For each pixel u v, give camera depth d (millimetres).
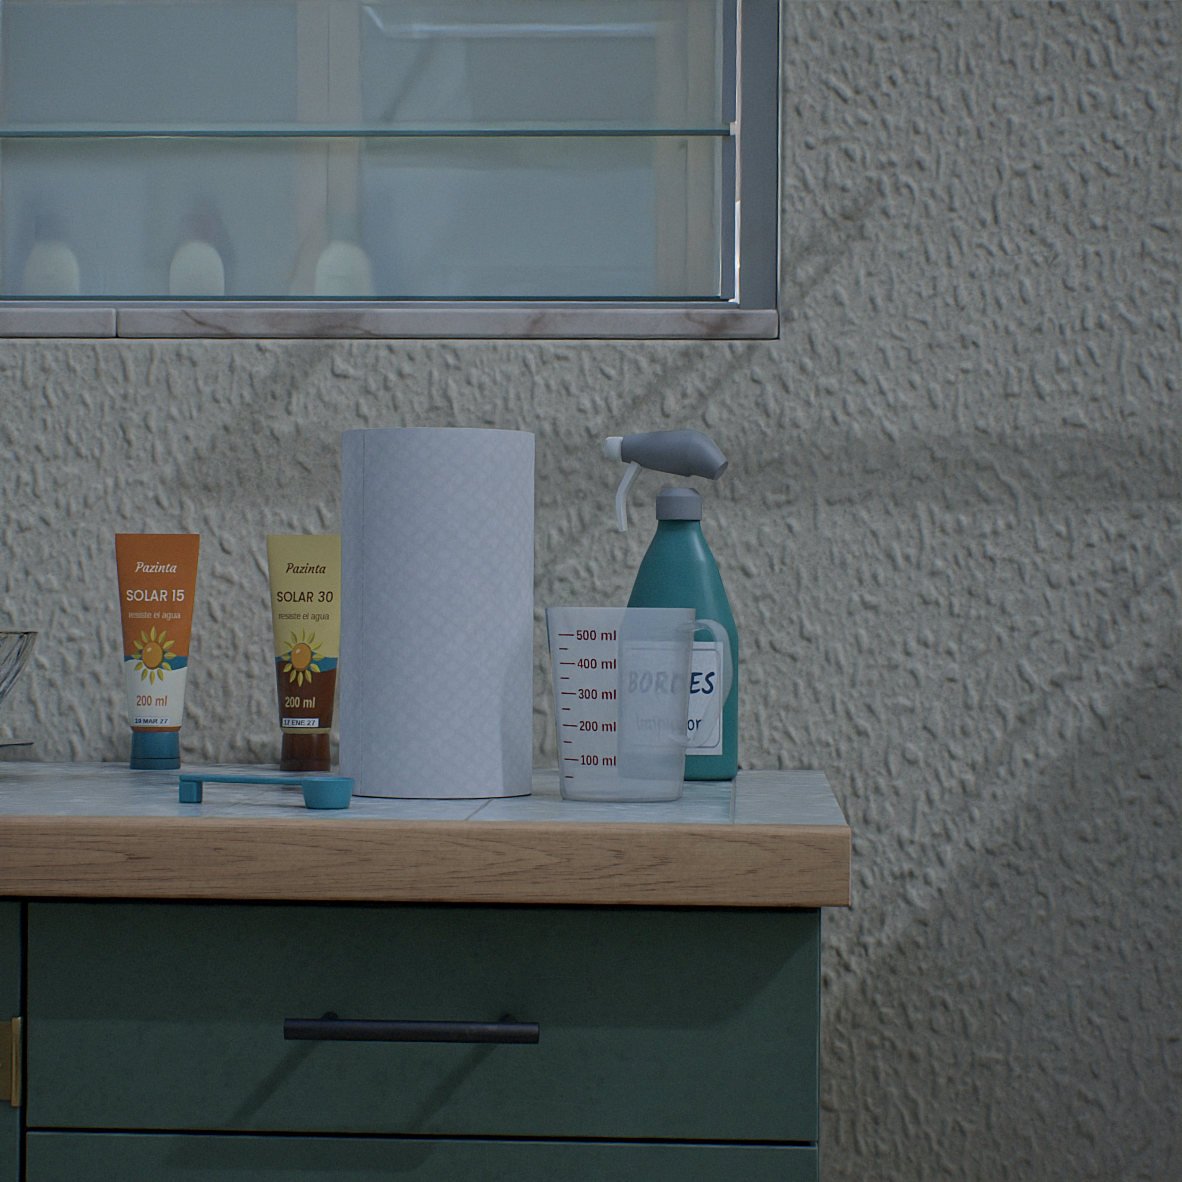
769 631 2149
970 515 2141
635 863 1572
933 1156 2138
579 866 1574
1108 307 2136
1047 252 2139
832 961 2144
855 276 2148
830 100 2150
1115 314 2136
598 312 2159
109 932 1629
